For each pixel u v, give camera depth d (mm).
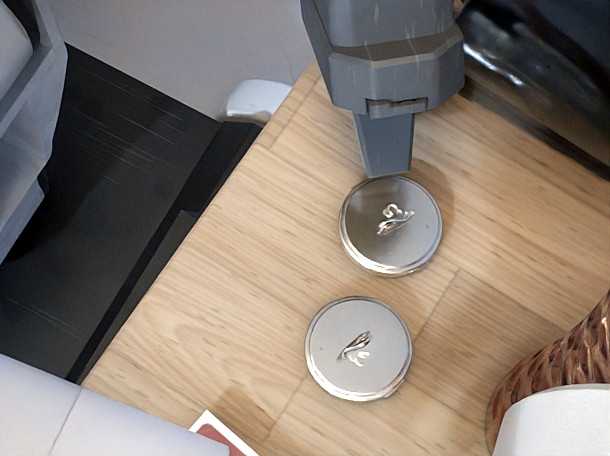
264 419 565
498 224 600
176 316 578
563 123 572
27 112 856
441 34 489
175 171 1218
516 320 586
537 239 599
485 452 565
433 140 612
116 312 1151
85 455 167
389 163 561
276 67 1445
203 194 1174
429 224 586
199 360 572
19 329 1162
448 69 487
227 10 1465
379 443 564
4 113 817
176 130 1232
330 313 570
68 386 183
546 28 547
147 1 1464
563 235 600
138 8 1460
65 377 1150
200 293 582
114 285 1179
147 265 1164
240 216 595
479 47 560
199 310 580
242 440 562
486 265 593
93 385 566
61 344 1159
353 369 563
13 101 820
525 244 598
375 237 583
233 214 595
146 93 1242
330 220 597
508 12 547
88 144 1222
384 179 592
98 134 1226
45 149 923
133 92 1242
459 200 603
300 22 1465
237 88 1271
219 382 570
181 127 1233
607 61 548
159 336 575
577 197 606
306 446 562
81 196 1205
